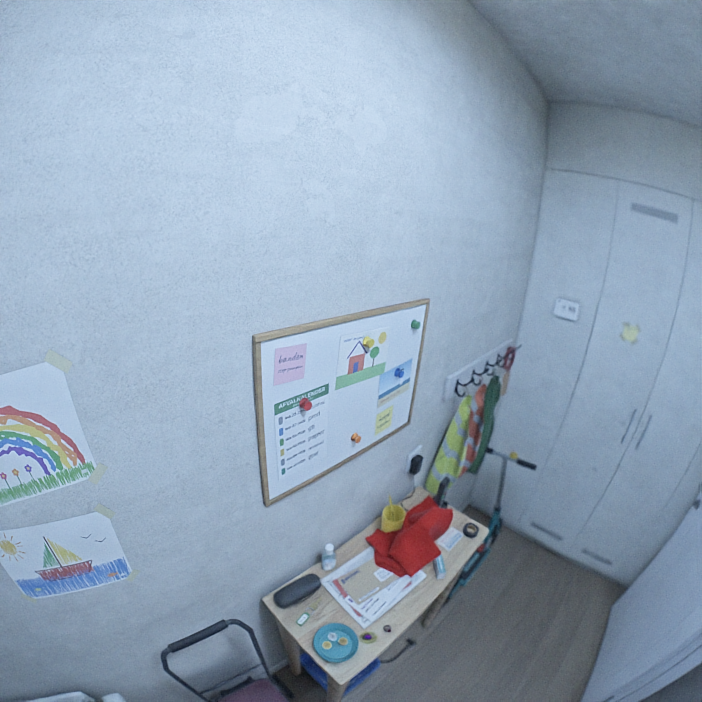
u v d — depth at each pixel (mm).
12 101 196
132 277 411
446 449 1292
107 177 344
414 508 1168
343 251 685
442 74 735
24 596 293
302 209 584
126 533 483
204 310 508
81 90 269
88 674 389
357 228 693
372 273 767
